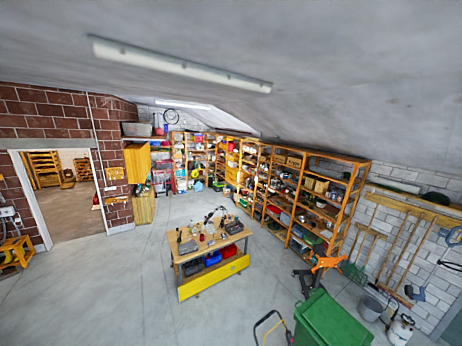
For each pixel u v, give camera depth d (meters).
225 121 4.505
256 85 1.338
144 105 5.164
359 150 2.422
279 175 3.722
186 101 3.247
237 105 2.909
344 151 2.721
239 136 5.562
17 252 2.681
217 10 0.542
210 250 2.501
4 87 2.334
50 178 5.697
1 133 2.444
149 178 5.339
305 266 3.224
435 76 0.971
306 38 0.673
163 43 0.808
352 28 0.587
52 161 5.916
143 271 2.884
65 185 5.833
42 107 2.583
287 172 3.937
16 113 2.463
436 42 0.638
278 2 0.489
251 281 2.839
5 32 0.808
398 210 2.326
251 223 4.505
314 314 1.489
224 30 0.657
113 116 3.092
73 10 0.596
